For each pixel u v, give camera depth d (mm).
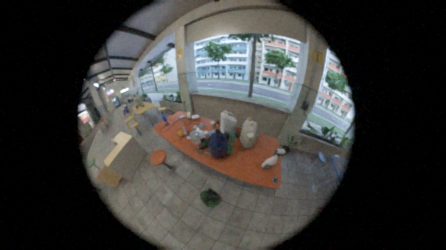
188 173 1149
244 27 679
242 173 534
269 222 379
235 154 692
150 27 735
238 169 567
